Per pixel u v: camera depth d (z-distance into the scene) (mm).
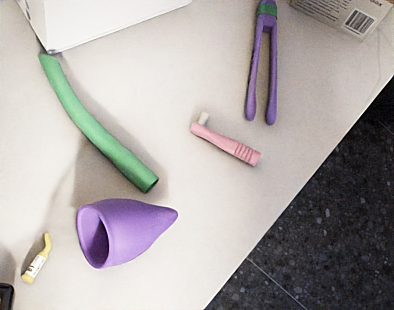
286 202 448
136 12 436
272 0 479
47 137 409
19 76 415
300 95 476
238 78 464
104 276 396
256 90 466
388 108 1467
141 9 436
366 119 1659
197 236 422
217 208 431
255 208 440
